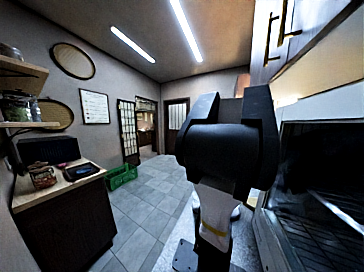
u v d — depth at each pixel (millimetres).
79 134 1433
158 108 3234
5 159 516
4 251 257
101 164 1766
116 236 912
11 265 262
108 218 786
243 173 67
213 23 1149
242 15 1035
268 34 262
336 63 214
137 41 1431
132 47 1551
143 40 1417
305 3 171
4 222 312
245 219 342
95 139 1647
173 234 296
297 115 161
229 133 77
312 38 156
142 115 8083
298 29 190
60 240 519
